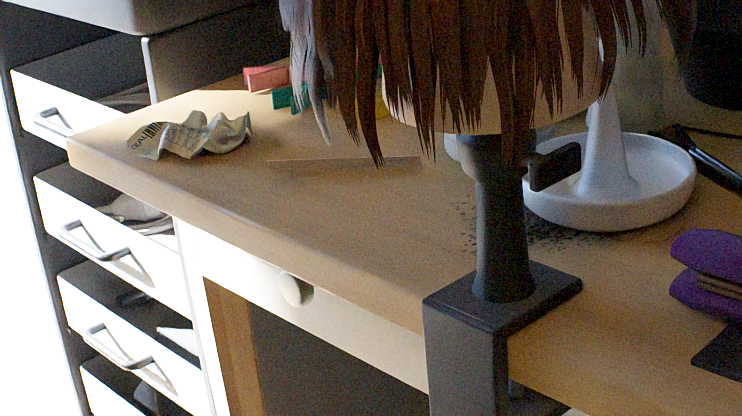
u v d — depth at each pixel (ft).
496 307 1.771
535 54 1.405
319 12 1.398
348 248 2.064
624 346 1.681
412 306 1.899
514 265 1.767
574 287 1.818
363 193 2.276
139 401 4.261
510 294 1.779
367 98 1.434
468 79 1.398
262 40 3.194
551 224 2.066
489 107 1.525
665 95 2.622
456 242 2.045
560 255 1.962
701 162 2.182
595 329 1.734
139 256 3.522
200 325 3.113
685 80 2.576
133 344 3.824
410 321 1.919
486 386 1.769
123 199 4.040
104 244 3.703
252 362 3.162
